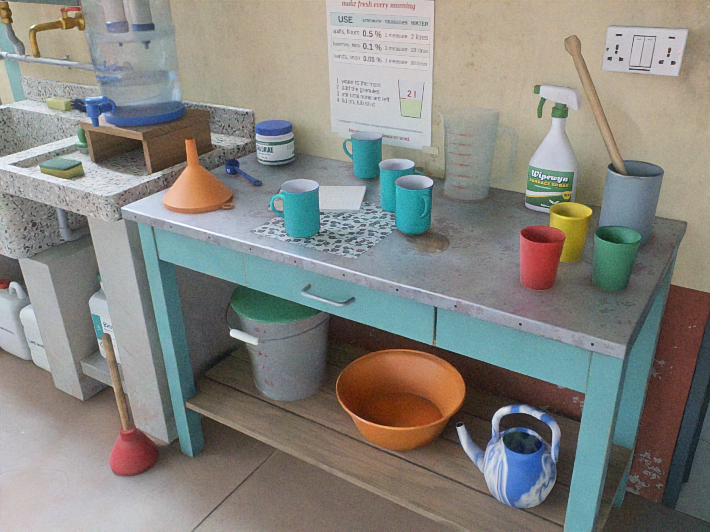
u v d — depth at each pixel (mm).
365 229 1413
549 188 1439
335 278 1330
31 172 1745
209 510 1750
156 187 1695
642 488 1745
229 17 1853
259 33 1819
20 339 2329
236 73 1921
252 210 1528
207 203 1526
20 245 1952
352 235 1388
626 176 1247
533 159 1444
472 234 1379
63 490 1828
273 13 1768
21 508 1776
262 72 1868
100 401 2167
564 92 1358
